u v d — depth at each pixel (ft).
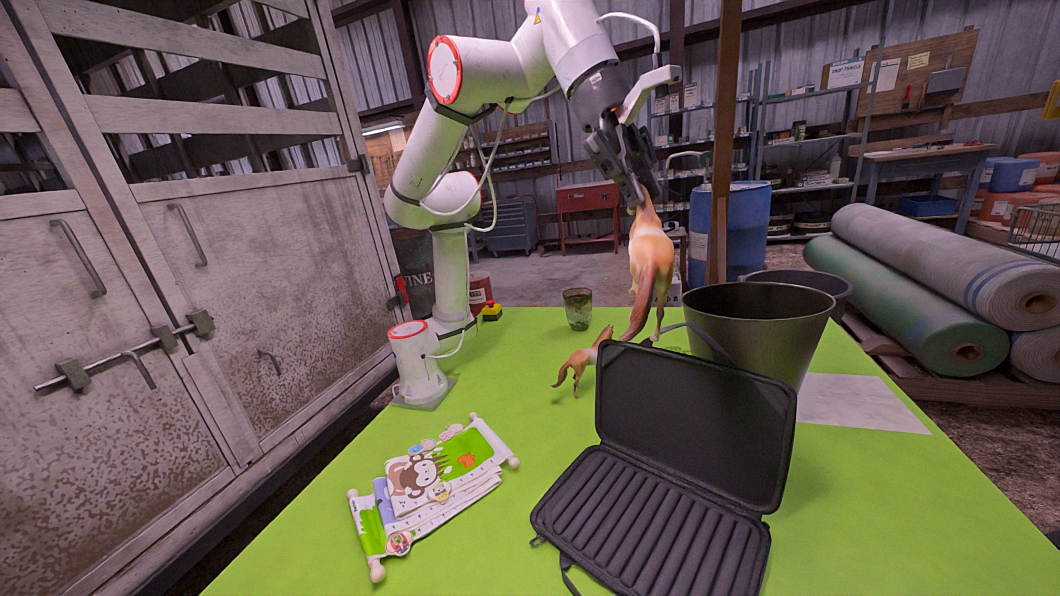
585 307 4.334
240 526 5.434
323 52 5.110
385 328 6.307
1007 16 11.414
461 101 1.657
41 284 2.800
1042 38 11.342
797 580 1.761
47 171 30.558
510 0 15.873
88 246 3.030
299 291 4.803
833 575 1.758
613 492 2.287
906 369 5.805
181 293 3.598
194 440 3.721
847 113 12.926
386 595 1.974
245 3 20.373
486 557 2.085
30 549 2.753
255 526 5.394
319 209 5.083
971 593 1.619
